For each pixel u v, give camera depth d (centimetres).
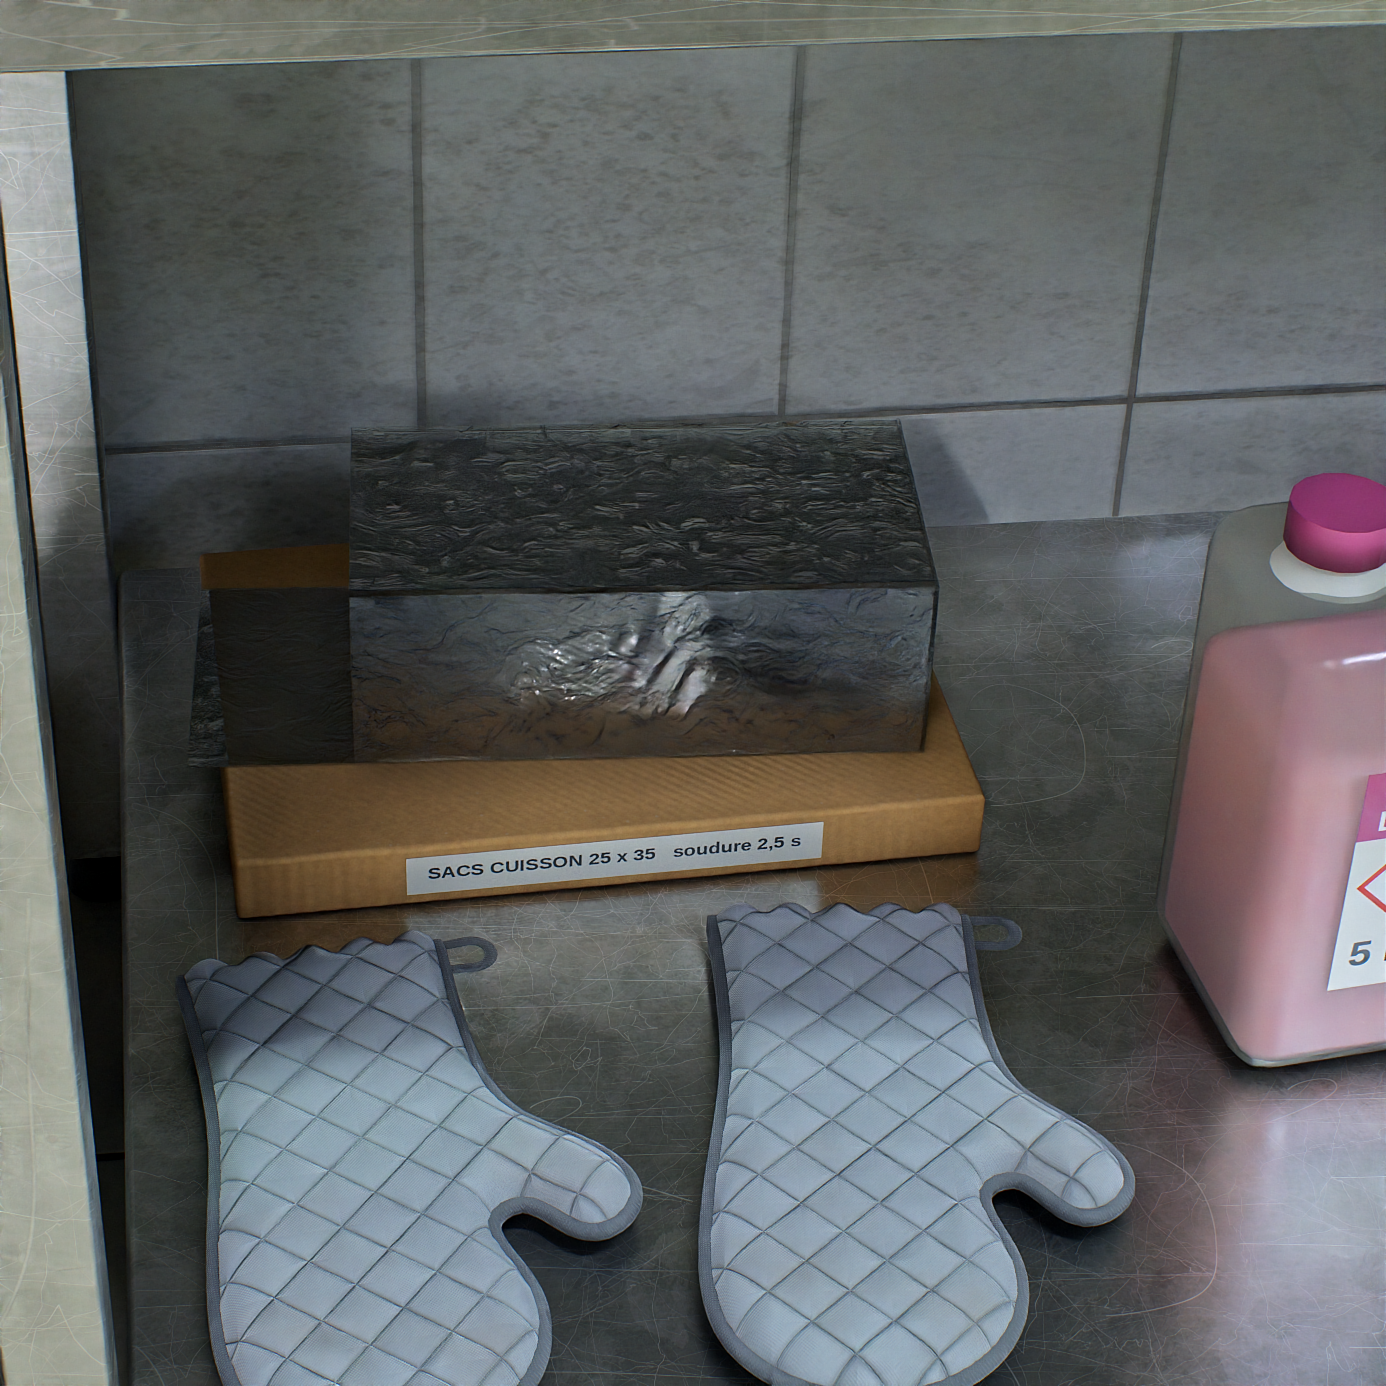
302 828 155.6
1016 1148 141.4
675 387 182.2
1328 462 191.6
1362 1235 141.3
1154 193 179.3
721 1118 143.3
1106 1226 141.3
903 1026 146.9
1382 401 189.6
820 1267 135.1
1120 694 172.1
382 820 156.3
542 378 180.7
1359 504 137.6
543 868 156.8
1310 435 190.3
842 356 182.6
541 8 93.4
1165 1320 137.0
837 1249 135.9
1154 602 179.0
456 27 93.4
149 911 155.9
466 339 178.5
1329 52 175.6
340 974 148.6
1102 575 180.9
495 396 180.9
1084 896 158.9
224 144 169.7
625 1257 138.9
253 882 154.3
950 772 160.6
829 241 178.1
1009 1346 133.5
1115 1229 141.1
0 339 96.3
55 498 170.8
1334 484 138.7
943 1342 132.2
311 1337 131.2
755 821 157.5
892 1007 147.9
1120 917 157.7
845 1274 134.8
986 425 186.7
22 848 107.2
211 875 158.1
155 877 157.9
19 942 109.5
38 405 167.4
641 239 176.4
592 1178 138.8
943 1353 131.9
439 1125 141.0
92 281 173.2
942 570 180.8
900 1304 133.6
